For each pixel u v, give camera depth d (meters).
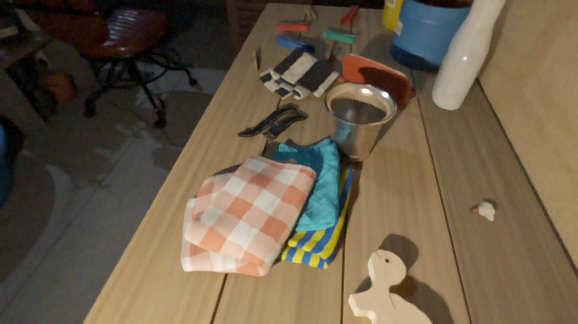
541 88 0.407
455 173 0.408
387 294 0.280
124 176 1.434
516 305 0.291
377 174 0.407
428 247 0.333
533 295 0.297
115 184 1.400
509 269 0.315
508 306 0.290
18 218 1.272
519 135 0.443
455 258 0.329
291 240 0.323
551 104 0.386
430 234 0.344
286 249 0.321
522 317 0.283
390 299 0.277
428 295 0.297
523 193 0.385
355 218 0.358
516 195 0.383
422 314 0.268
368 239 0.339
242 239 0.296
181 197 0.379
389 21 0.714
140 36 1.477
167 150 1.558
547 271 0.314
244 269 0.301
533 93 0.422
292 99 0.527
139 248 0.331
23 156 1.526
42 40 1.560
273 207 0.324
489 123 0.482
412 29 0.558
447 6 0.610
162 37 1.608
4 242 1.194
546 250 0.330
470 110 0.506
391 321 0.264
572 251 0.331
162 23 1.601
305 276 0.310
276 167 0.376
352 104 0.420
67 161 1.503
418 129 0.472
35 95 1.735
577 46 0.355
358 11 0.810
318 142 0.450
